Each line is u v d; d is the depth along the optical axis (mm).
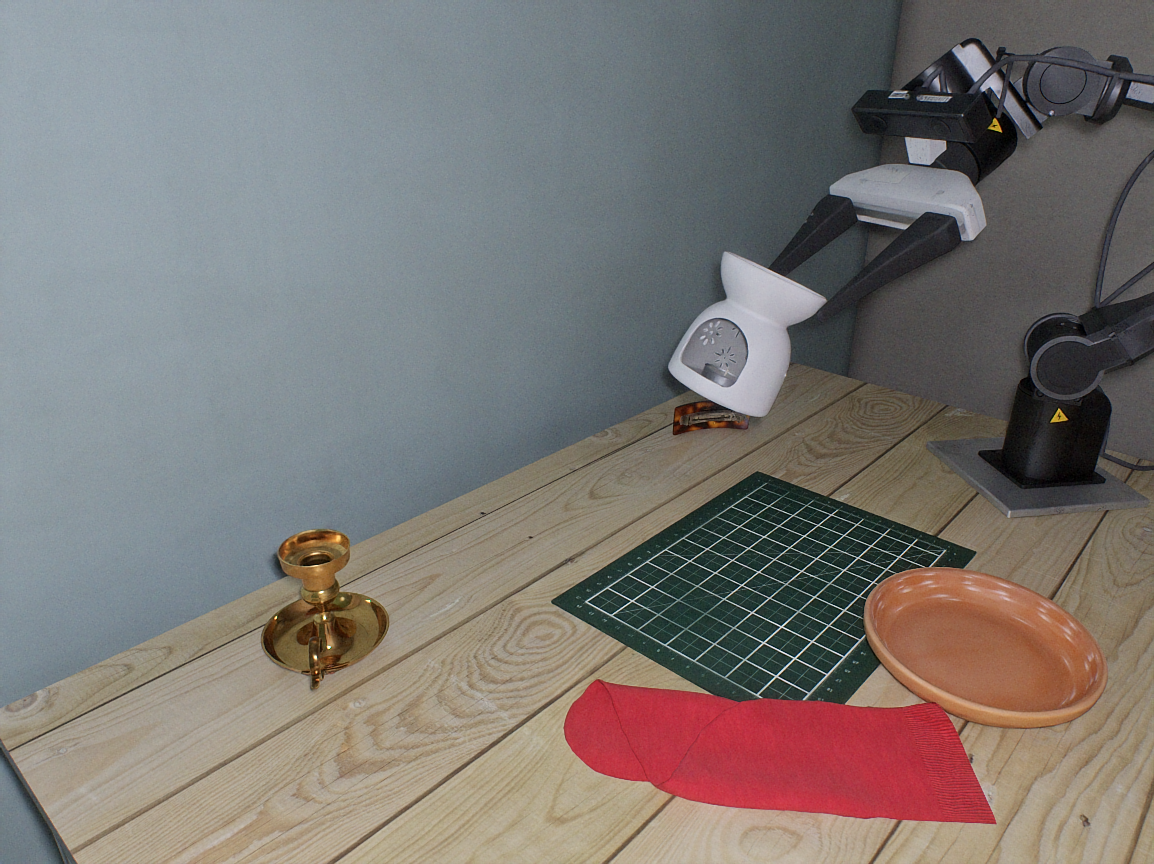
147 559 689
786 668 587
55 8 529
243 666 585
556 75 873
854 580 685
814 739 524
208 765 504
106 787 486
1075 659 580
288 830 463
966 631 611
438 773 502
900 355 1609
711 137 1110
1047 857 451
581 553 722
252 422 727
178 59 595
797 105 1250
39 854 689
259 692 562
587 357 1049
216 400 695
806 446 918
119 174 588
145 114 589
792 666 589
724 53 1078
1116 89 684
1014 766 510
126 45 567
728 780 487
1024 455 827
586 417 1083
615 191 997
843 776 498
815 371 1128
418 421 870
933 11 1382
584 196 959
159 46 583
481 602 657
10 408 579
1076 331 778
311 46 666
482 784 495
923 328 1563
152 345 642
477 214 848
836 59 1298
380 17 704
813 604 655
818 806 473
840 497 816
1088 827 468
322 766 505
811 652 603
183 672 578
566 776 502
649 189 1044
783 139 1248
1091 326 774
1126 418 1378
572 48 878
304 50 663
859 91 1385
